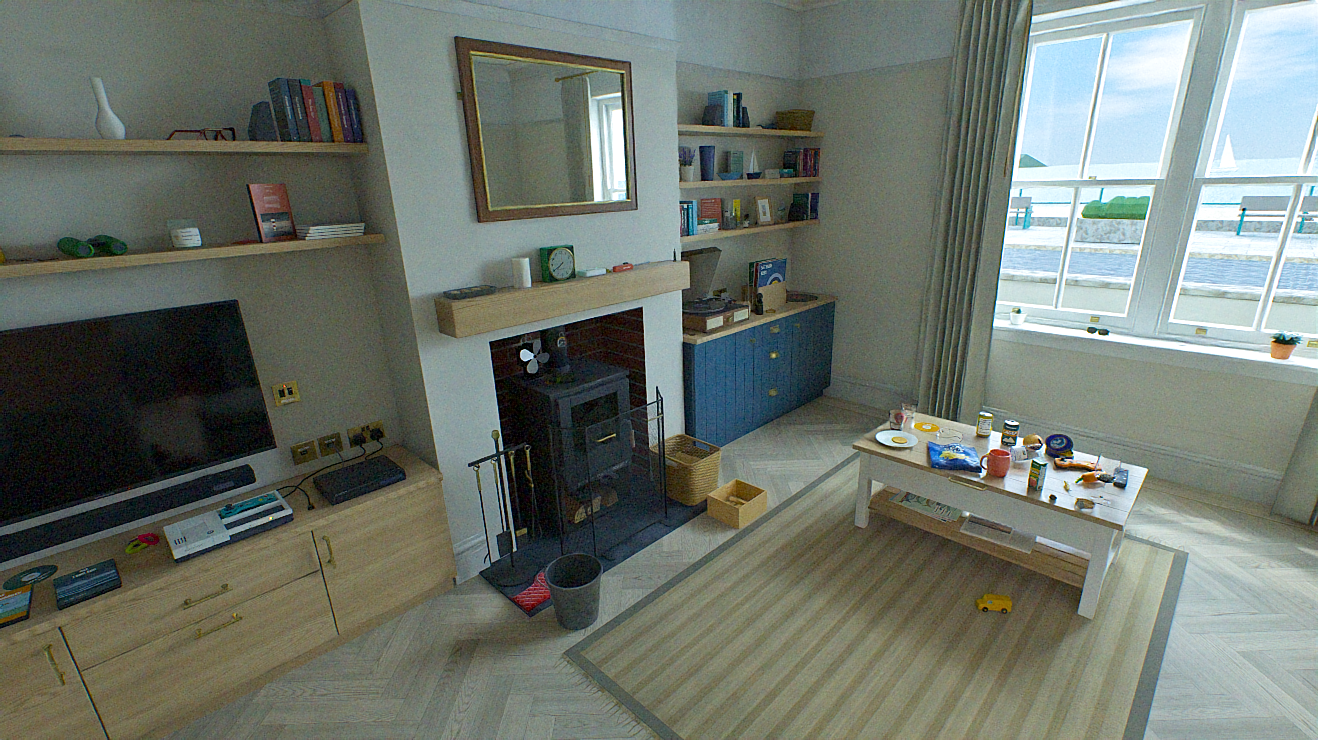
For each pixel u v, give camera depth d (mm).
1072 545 2287
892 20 3717
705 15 3499
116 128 1732
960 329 3808
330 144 2057
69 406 1785
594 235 2800
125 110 1850
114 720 1786
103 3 1771
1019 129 3559
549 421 2760
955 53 3379
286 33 2099
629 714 1963
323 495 2219
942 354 3846
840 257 4367
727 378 3678
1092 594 2275
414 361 2366
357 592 2244
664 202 3079
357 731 1937
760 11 3831
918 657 2150
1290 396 2887
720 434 3746
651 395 3307
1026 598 2425
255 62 2054
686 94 3518
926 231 3892
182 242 1877
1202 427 3151
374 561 2267
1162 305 3246
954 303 3773
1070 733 1843
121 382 1859
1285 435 2933
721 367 3612
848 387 4572
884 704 1965
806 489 3316
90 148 1647
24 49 1681
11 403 1698
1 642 1561
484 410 2569
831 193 4291
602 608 2457
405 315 2312
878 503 2936
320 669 2192
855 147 4083
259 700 2068
